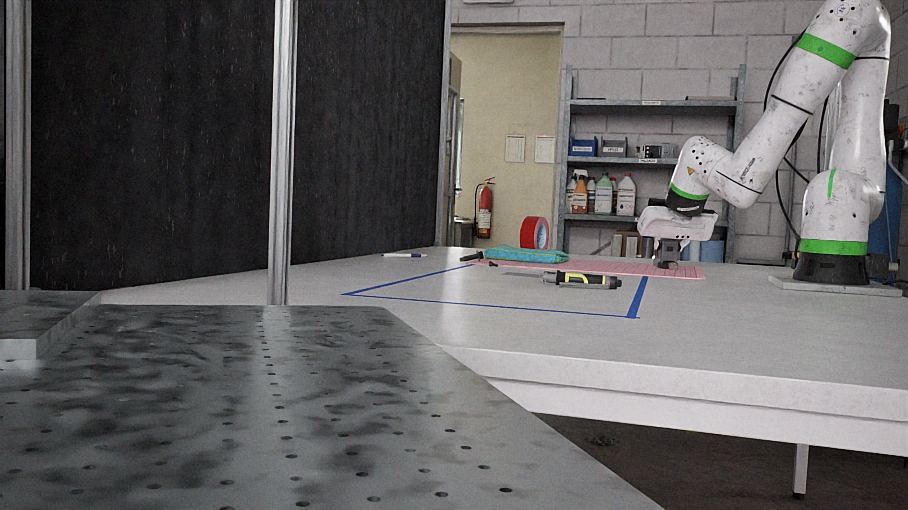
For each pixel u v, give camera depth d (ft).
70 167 3.513
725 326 3.463
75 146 3.533
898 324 3.816
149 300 3.462
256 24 4.960
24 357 1.525
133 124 3.913
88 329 1.884
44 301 2.035
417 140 8.270
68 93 3.475
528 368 2.600
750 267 7.785
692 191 6.364
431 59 8.595
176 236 4.300
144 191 4.005
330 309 2.411
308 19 5.672
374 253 7.291
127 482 0.908
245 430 1.127
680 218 6.653
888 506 8.022
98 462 0.970
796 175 14.992
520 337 2.913
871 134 5.933
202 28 4.418
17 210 3.140
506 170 27.625
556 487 0.952
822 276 5.509
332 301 3.706
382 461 1.019
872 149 5.923
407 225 8.152
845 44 5.479
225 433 1.109
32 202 3.308
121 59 3.790
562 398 2.606
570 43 15.913
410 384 1.459
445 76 8.979
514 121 27.462
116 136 3.786
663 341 2.972
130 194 3.924
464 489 0.931
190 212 4.409
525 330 3.086
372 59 6.895
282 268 2.942
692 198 6.400
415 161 8.252
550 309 3.775
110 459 0.983
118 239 3.850
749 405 2.446
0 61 5.654
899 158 11.391
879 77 5.925
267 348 1.745
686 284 5.508
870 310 4.380
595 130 15.881
